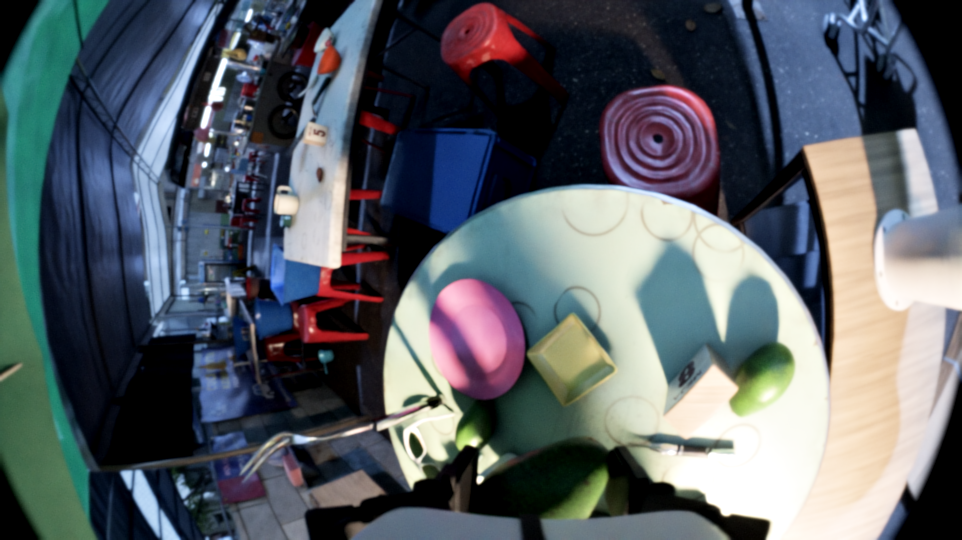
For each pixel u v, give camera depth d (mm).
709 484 195
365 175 2085
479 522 60
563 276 339
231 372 2397
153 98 2107
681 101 428
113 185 1573
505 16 766
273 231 4363
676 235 250
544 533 51
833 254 146
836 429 108
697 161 426
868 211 95
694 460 215
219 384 2083
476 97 1359
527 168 1131
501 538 51
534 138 1153
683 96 421
